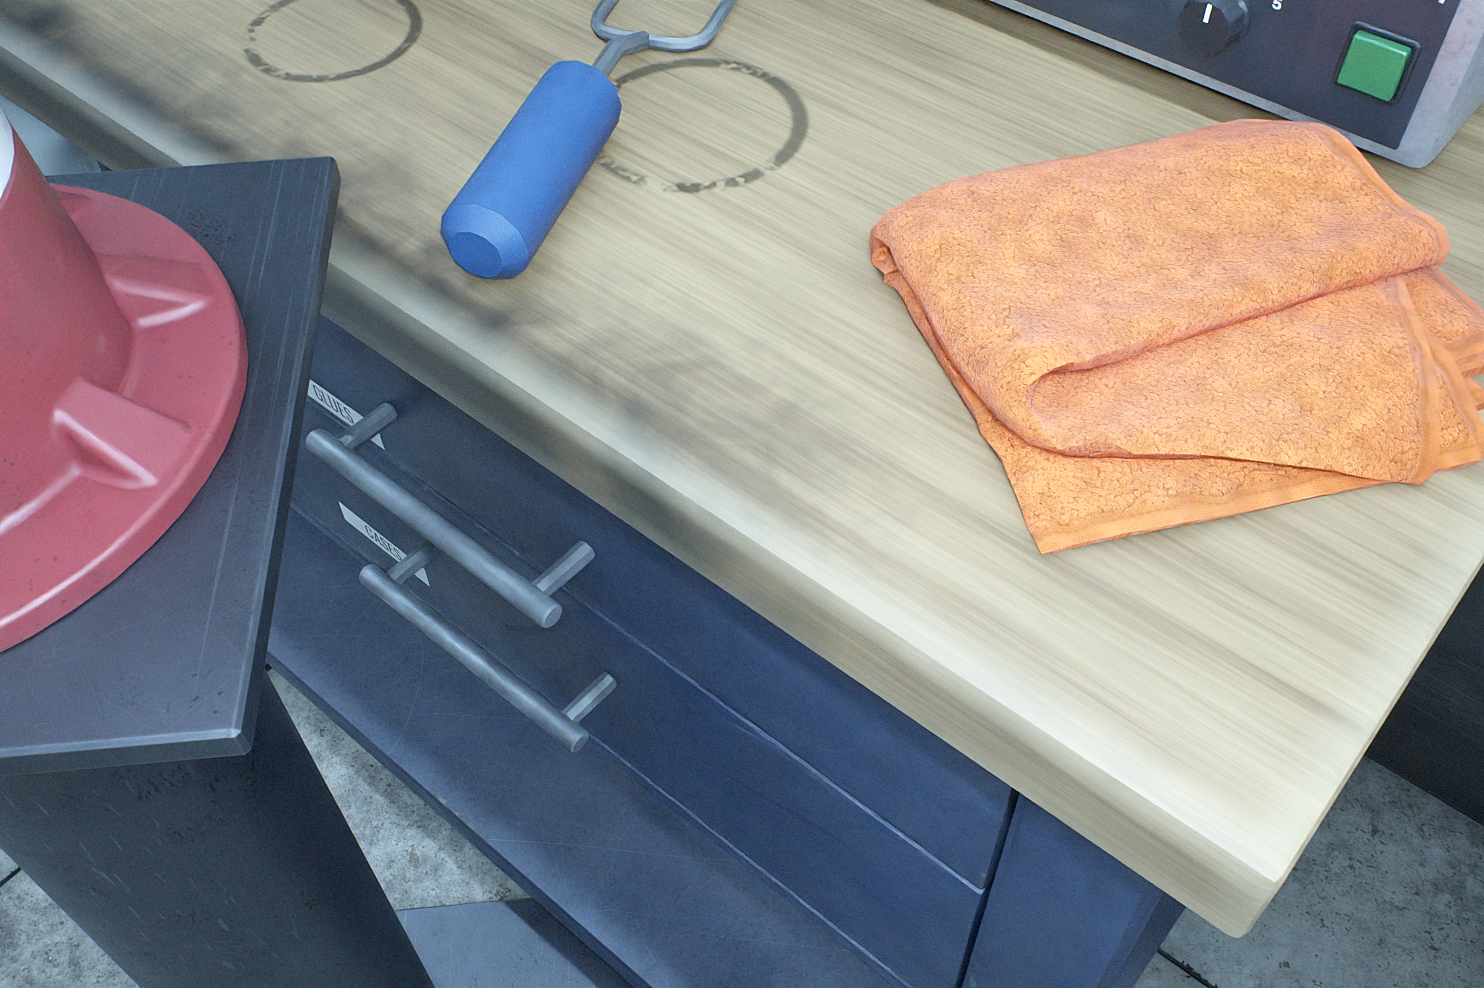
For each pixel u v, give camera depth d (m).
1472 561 0.404
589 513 0.563
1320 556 0.406
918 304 0.460
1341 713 0.371
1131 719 0.371
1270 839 0.348
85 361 0.381
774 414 0.447
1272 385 0.417
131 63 0.587
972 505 0.421
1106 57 0.576
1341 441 0.408
